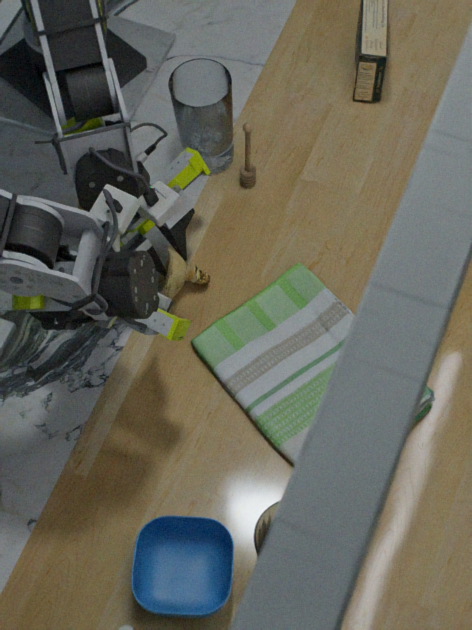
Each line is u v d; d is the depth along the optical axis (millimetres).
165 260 1389
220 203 1425
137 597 1150
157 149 1467
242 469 1259
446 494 1243
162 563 1204
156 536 1208
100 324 1167
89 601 1192
